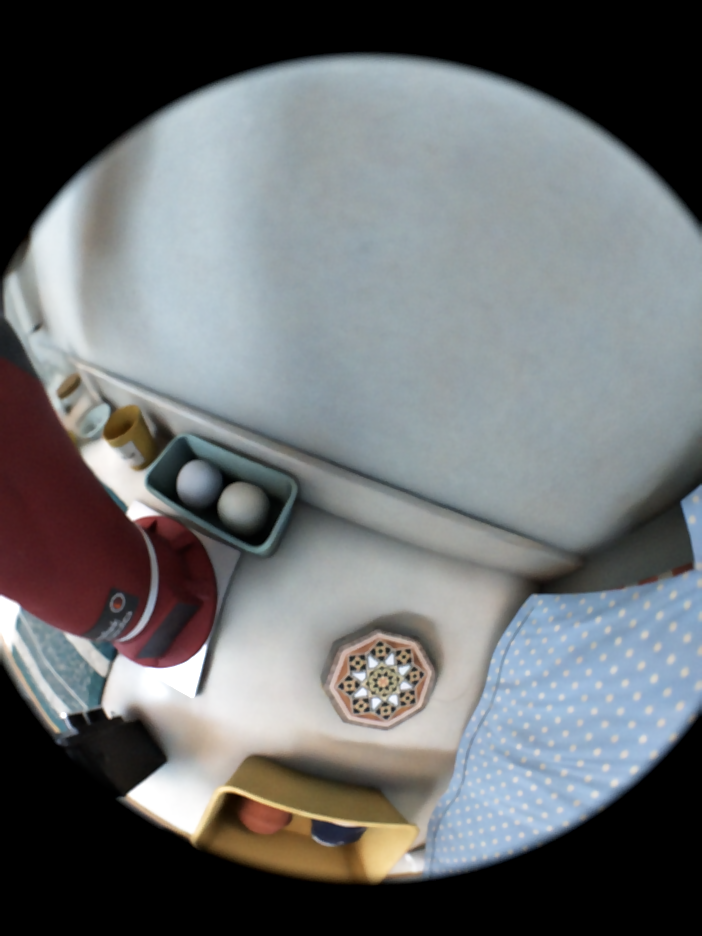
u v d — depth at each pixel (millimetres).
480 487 236
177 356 213
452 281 108
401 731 185
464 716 202
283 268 124
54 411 67
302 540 315
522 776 54
